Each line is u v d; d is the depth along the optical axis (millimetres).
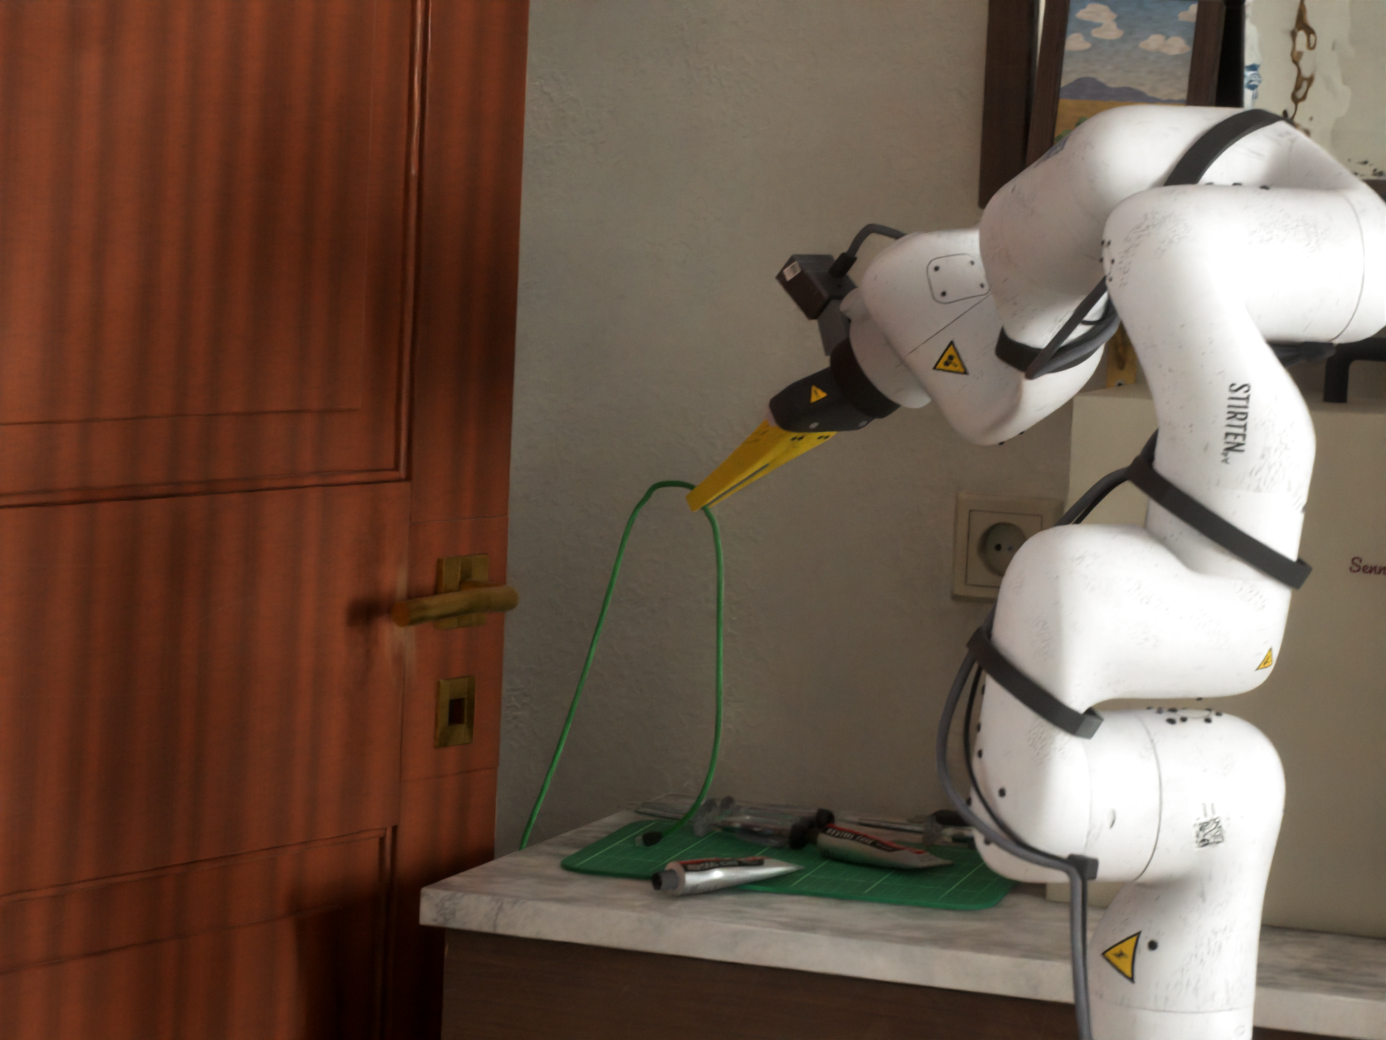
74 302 2525
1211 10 2882
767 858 2735
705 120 3078
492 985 2681
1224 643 2199
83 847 2570
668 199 3093
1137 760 2223
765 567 3088
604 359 3121
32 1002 2553
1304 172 2297
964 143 3008
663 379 3105
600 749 3146
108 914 2610
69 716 2549
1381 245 2225
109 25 2528
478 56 2818
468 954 2685
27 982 2547
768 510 3083
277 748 2713
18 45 2466
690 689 3116
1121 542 2196
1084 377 2486
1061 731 2185
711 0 3069
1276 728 2670
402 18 2764
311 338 2710
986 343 2525
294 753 2728
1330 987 2497
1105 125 2300
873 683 3064
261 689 2695
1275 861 2677
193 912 2676
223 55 2615
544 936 2653
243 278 2650
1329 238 2215
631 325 3111
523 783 3171
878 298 2538
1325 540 2650
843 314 2695
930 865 2770
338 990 2805
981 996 2563
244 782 2689
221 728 2666
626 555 3127
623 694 3136
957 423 2546
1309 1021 2479
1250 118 2319
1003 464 3016
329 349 2726
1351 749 2654
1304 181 2294
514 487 3155
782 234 3063
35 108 2482
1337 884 2664
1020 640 2196
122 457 2581
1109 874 2238
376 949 2832
